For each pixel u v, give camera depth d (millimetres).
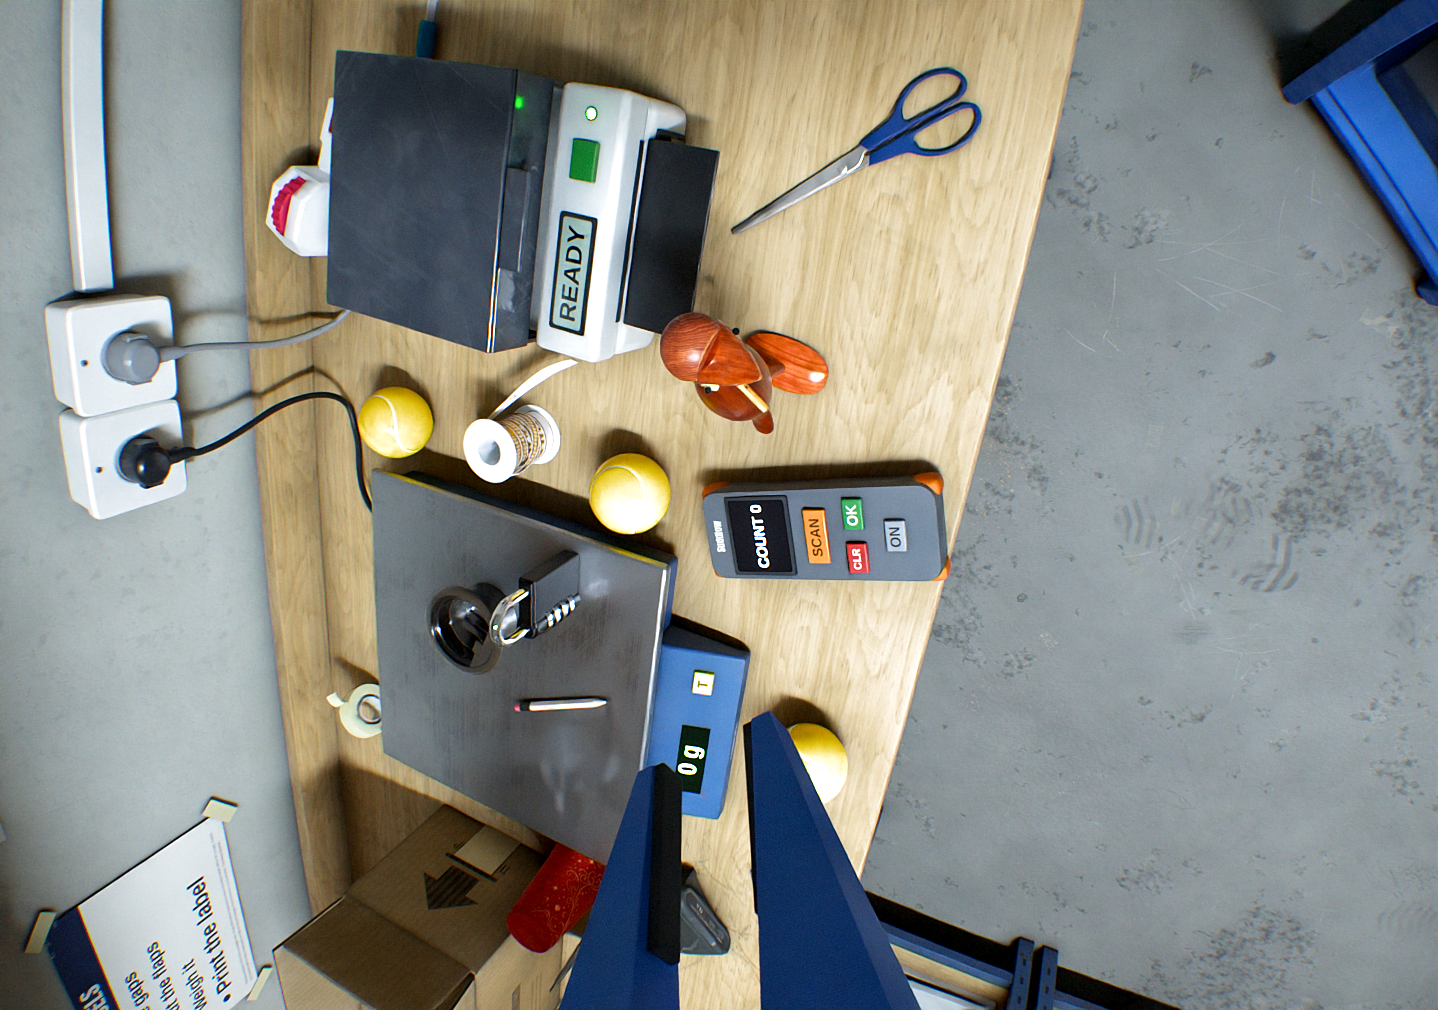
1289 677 1269
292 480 776
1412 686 1185
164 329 589
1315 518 1189
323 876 962
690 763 666
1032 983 1654
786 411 573
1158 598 1329
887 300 522
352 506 798
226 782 811
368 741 905
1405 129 886
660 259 514
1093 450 1308
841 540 552
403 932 713
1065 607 1401
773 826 108
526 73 448
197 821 784
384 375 728
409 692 758
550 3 557
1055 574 1392
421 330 519
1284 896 1368
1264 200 1101
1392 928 1291
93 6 485
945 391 523
